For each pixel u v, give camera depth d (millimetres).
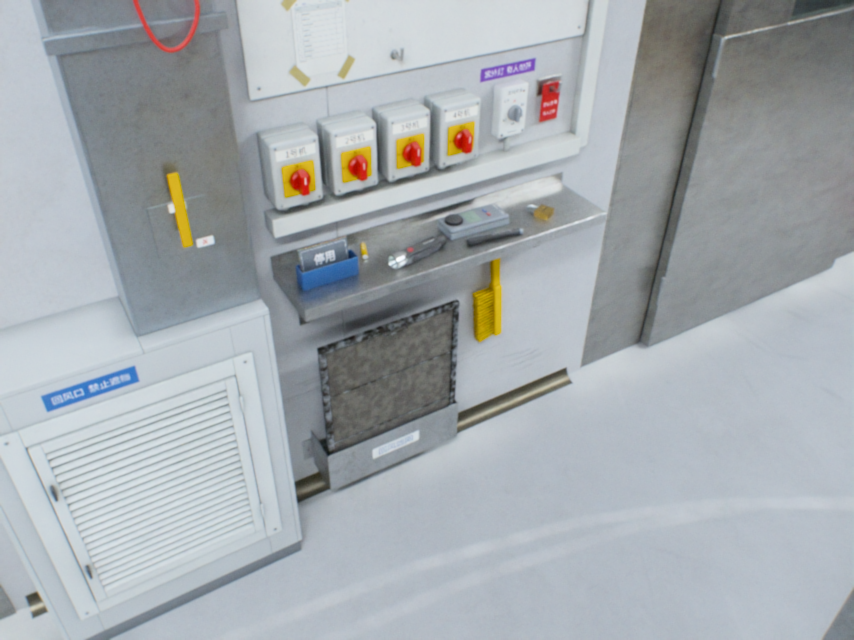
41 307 1424
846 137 2495
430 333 1873
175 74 1173
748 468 2163
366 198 1611
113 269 1388
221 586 1847
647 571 1894
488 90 1687
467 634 1758
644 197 2187
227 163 1296
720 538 1974
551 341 2325
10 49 1174
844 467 2169
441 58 1565
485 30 1584
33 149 1268
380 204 1639
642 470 2154
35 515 1430
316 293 1567
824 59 2204
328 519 2012
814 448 2226
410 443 2056
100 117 1150
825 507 2056
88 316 1436
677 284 2450
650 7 1808
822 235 2775
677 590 1853
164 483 1559
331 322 1818
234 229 1372
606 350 2523
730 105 2095
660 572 1892
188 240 1311
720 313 2698
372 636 1753
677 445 2231
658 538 1972
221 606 1810
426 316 1826
